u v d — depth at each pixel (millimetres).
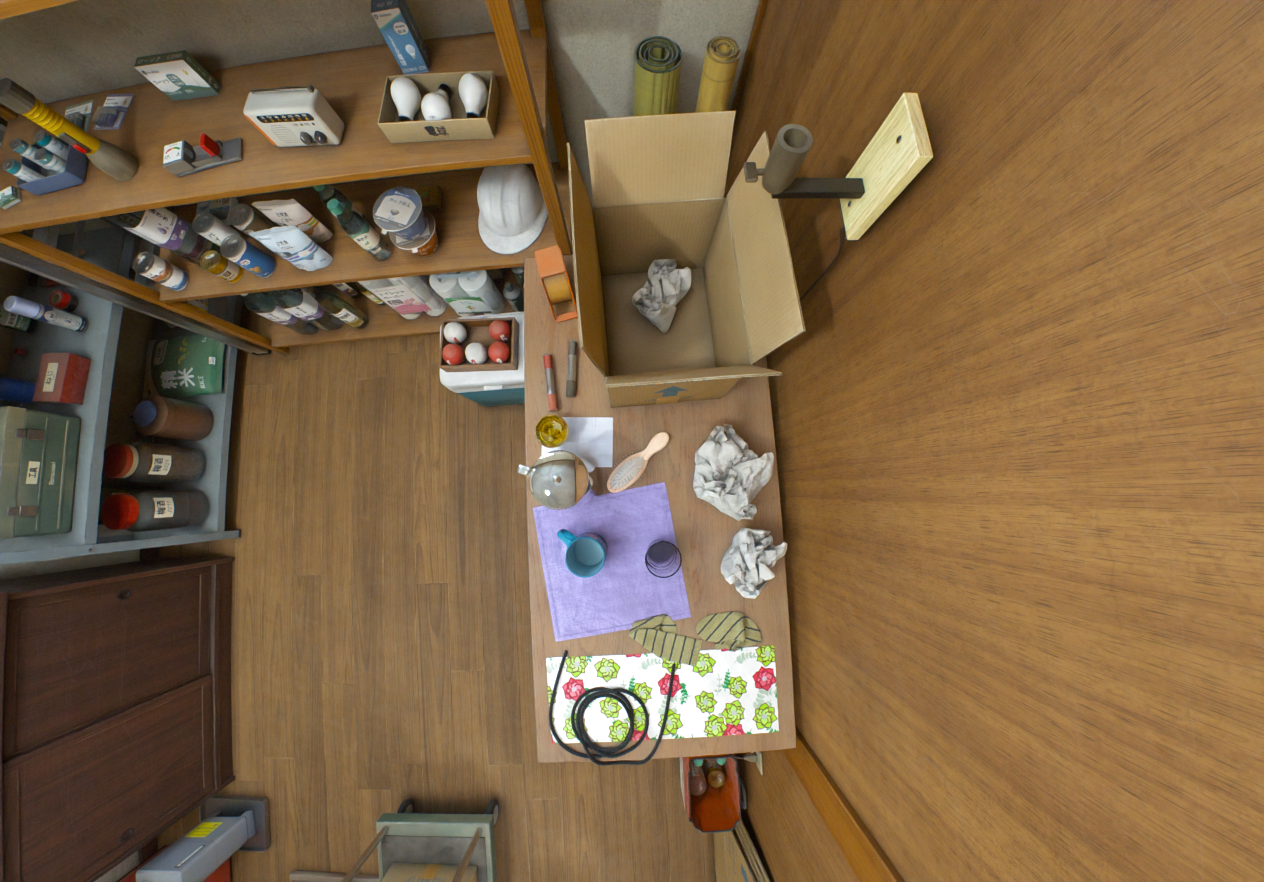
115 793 1092
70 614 1052
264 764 1491
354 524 1610
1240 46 175
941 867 425
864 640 600
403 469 1636
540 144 743
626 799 1472
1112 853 253
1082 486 283
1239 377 193
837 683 686
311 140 756
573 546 827
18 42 701
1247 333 188
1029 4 282
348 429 1658
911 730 487
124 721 1143
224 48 791
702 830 1216
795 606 873
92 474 1102
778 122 794
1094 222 260
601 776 1483
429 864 1277
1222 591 202
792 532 879
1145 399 239
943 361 421
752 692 808
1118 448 257
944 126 385
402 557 1592
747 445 798
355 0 740
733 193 653
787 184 457
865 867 563
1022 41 292
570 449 874
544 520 855
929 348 441
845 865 649
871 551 578
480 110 761
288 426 1663
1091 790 271
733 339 734
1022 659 335
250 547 1600
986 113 335
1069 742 290
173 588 1357
